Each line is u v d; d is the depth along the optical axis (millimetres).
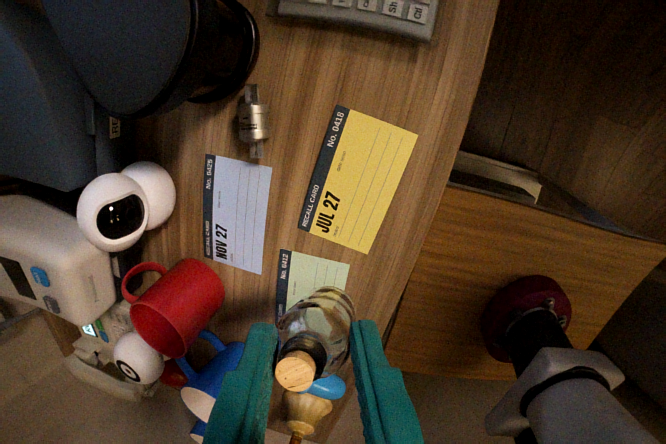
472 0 188
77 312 254
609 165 844
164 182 273
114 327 400
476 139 926
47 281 231
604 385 266
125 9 126
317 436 477
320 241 303
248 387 85
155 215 270
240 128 244
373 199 274
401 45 218
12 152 202
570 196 614
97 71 143
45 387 424
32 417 391
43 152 196
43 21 168
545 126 853
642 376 684
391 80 231
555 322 360
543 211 381
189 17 126
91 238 208
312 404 396
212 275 336
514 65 795
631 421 223
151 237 342
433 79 225
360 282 315
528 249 406
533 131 871
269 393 97
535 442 312
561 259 402
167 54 134
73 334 454
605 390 249
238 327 377
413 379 704
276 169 279
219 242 322
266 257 322
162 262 355
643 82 728
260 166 280
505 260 420
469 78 219
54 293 242
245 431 68
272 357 110
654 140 784
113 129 249
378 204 275
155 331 302
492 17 191
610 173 854
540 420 257
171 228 329
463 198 395
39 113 180
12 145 198
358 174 267
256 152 262
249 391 84
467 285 448
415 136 246
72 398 417
